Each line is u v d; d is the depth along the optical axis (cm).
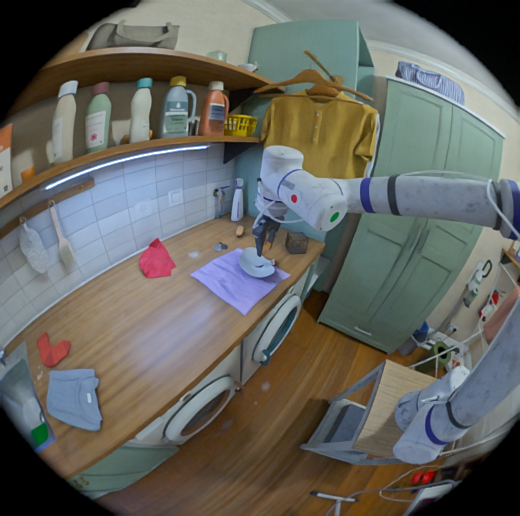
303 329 161.4
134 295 58.7
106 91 23.8
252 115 85.4
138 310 54.0
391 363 64.2
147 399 32.3
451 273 81.1
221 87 50.8
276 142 72.4
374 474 48.7
